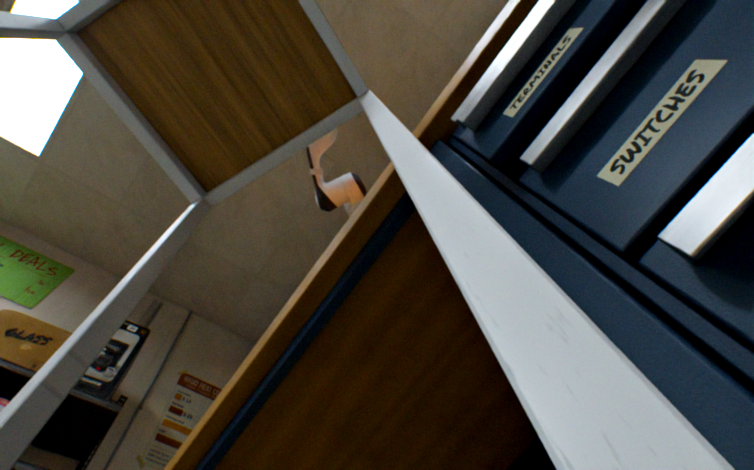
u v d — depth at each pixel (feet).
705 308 0.587
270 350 2.143
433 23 8.095
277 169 8.665
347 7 7.848
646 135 0.859
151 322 8.548
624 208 0.803
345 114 1.885
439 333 2.218
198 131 1.920
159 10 1.752
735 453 0.457
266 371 2.180
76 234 8.654
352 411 2.321
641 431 0.204
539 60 1.271
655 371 0.572
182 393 7.628
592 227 0.844
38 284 7.686
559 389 0.245
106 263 8.914
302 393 2.247
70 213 8.505
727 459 0.460
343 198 3.954
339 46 1.793
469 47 8.301
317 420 2.315
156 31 1.775
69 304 7.746
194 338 8.885
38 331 5.850
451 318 2.197
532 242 0.937
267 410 2.258
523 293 0.324
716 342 0.570
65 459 5.717
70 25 1.664
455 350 2.264
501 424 2.466
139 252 8.914
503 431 2.485
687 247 0.579
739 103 0.720
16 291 7.310
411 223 2.003
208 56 1.826
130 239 8.804
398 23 8.025
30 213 8.420
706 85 0.802
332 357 2.195
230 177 2.002
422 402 2.352
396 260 2.057
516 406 2.434
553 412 0.235
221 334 9.463
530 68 1.293
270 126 1.947
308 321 2.076
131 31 1.765
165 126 1.899
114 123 8.058
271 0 1.784
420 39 8.156
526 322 0.299
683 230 0.597
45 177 8.236
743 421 0.467
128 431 6.515
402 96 8.464
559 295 0.303
